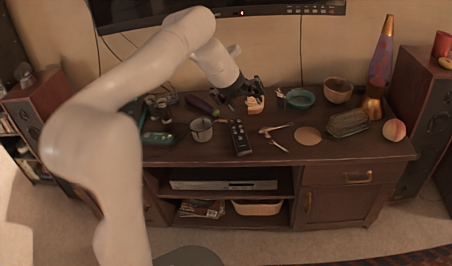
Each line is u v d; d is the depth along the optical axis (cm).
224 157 85.9
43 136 24.1
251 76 119.5
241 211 118.9
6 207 146.2
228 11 87.5
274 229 123.1
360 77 113.4
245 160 83.9
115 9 88.2
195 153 88.7
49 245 123.9
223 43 109.4
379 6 89.2
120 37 109.5
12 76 105.2
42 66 121.2
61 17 102.0
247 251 116.2
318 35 102.4
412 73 81.1
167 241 124.0
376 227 114.3
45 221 136.7
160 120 104.8
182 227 129.4
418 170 103.3
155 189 106.6
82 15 101.8
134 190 29.7
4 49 97.6
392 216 116.7
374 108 88.9
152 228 130.3
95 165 23.1
